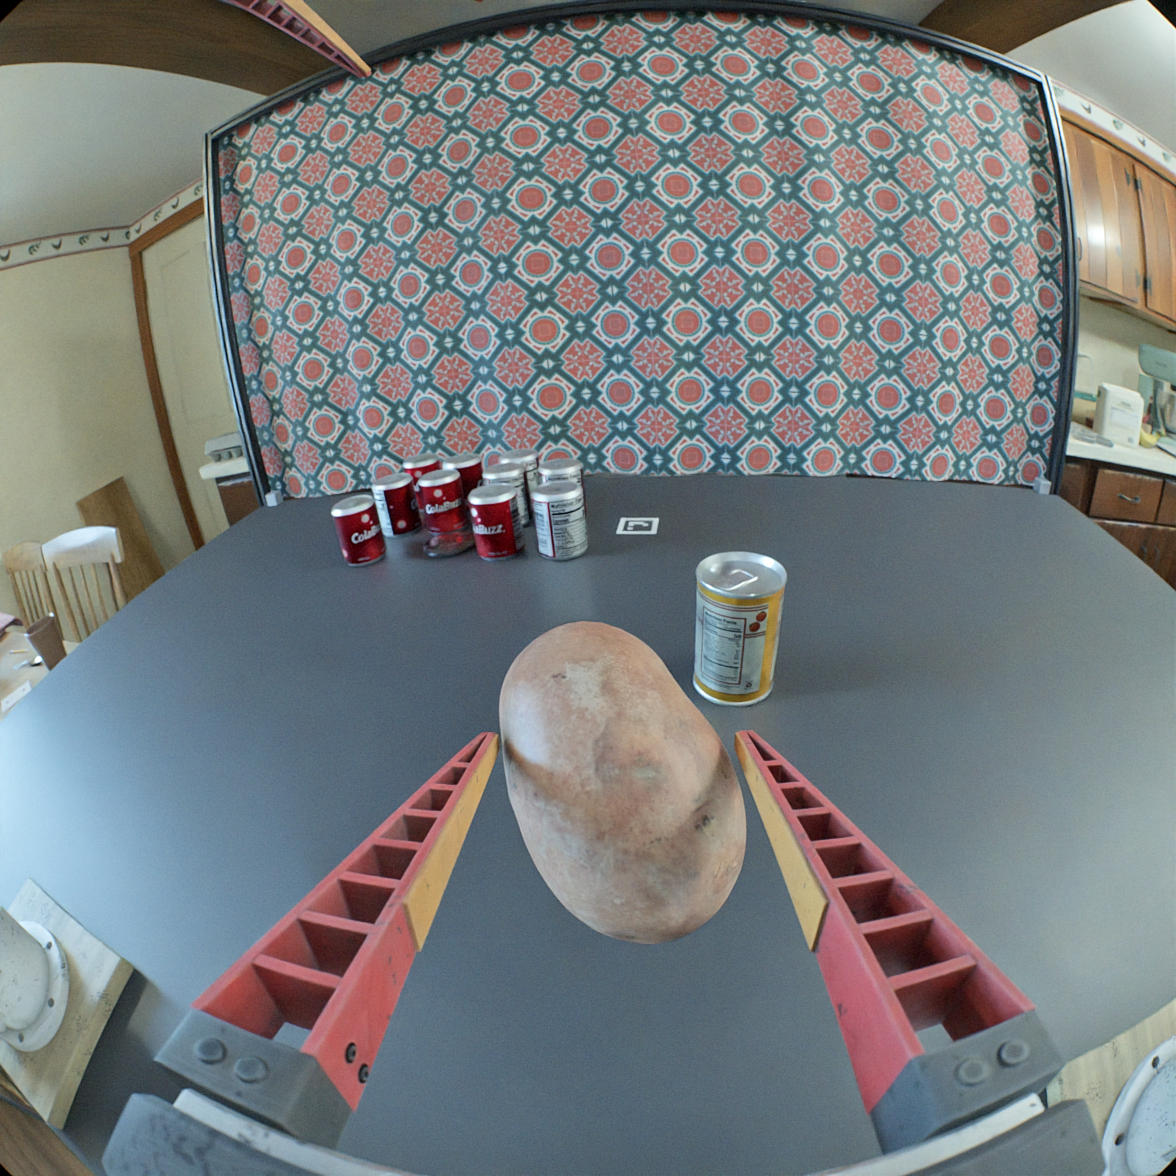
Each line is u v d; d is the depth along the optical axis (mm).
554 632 175
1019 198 585
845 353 839
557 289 865
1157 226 699
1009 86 446
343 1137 158
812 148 648
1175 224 647
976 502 804
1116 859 223
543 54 621
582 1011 237
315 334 946
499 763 414
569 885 133
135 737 443
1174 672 354
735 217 743
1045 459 837
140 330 1745
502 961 268
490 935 284
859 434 914
